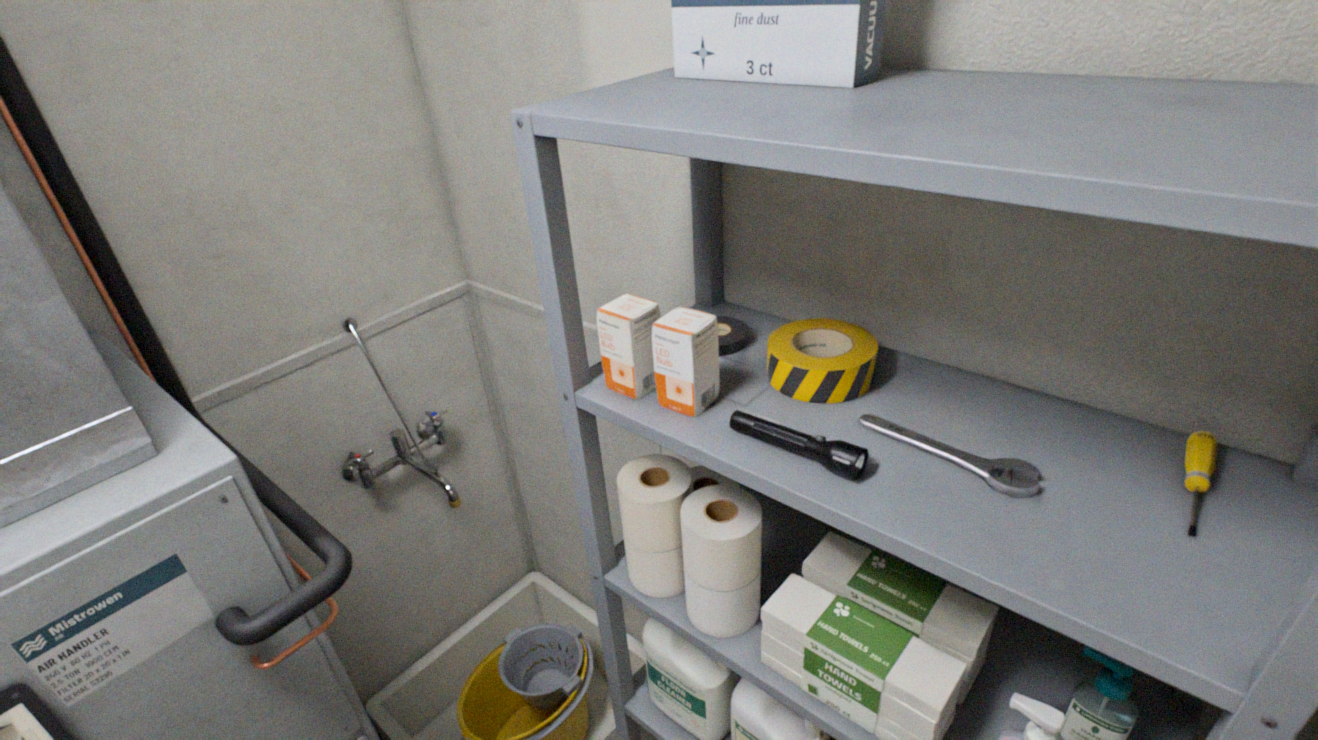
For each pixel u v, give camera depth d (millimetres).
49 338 718
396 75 1401
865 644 870
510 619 2155
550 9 1122
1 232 665
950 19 754
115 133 1100
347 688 1058
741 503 977
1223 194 399
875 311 979
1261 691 512
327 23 1277
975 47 750
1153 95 602
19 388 713
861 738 889
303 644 932
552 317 901
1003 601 632
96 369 757
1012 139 523
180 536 797
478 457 1896
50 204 1002
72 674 758
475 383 1806
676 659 1198
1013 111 593
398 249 1525
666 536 1031
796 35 739
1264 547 639
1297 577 609
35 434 735
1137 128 521
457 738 1981
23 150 961
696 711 1227
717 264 1108
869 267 954
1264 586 604
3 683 713
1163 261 725
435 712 2029
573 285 886
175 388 1228
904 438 801
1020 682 936
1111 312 780
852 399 887
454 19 1287
